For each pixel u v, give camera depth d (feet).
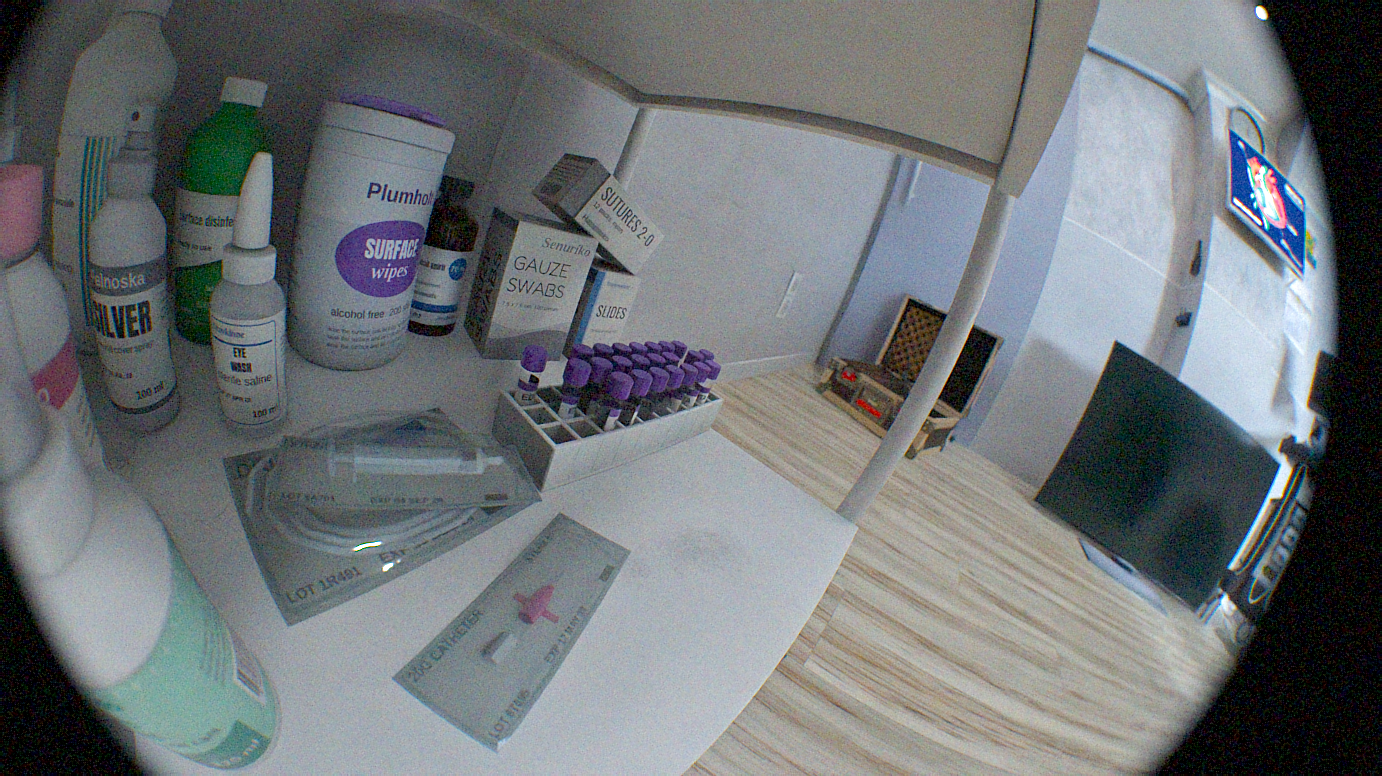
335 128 0.556
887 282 5.596
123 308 0.205
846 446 3.374
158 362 0.285
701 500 0.824
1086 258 3.446
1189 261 1.876
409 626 0.325
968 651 1.055
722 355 3.694
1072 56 0.205
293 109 0.813
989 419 4.478
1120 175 2.837
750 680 0.396
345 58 0.860
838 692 0.908
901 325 5.204
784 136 2.866
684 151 2.188
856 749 0.633
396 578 0.382
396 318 0.815
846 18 0.465
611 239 1.241
